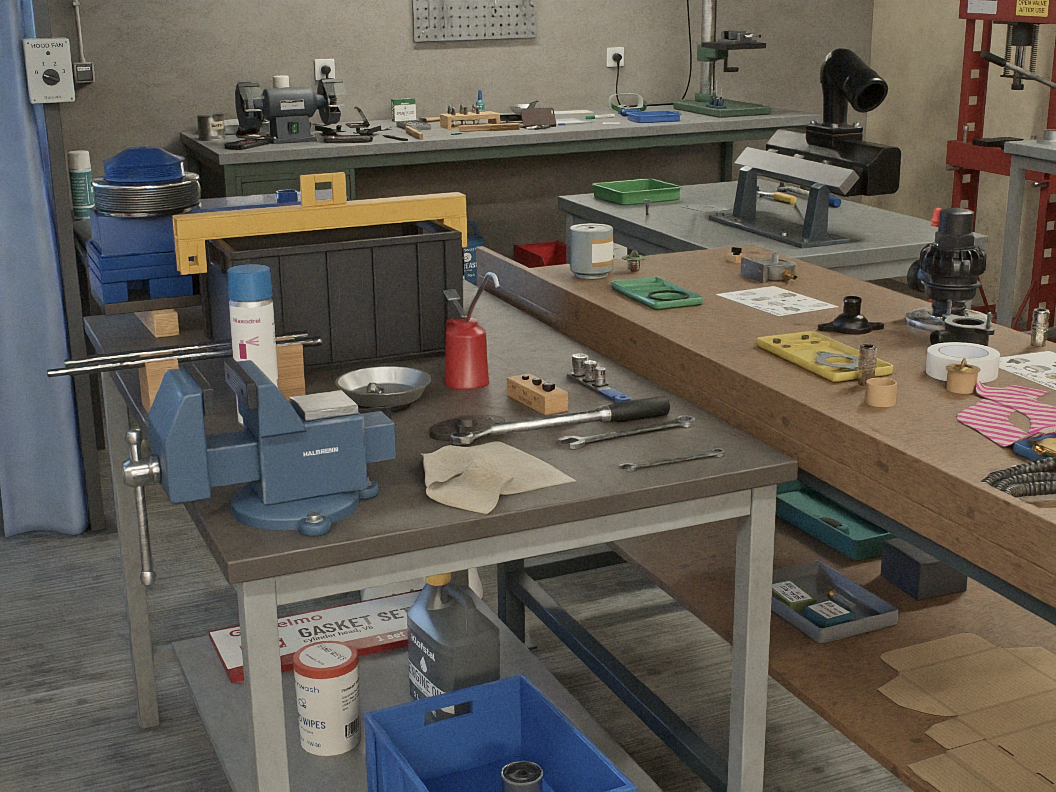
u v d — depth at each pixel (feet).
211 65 18.596
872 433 6.183
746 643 6.696
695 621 11.384
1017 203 16.974
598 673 9.431
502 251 21.067
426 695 8.613
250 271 6.747
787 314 8.996
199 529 5.917
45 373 12.657
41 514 13.178
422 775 8.014
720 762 8.215
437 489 6.088
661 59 21.282
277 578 5.606
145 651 9.728
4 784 9.236
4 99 12.017
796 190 14.264
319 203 8.066
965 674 7.565
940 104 21.429
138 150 8.581
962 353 7.809
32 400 12.833
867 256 11.763
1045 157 16.311
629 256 10.175
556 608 10.161
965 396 7.325
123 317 9.096
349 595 11.907
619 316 8.227
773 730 9.785
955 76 21.045
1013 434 6.724
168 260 8.619
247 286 6.732
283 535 5.661
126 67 18.165
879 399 7.157
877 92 12.081
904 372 7.750
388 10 19.365
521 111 18.617
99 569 12.460
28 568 12.494
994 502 5.480
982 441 6.656
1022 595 5.548
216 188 17.857
